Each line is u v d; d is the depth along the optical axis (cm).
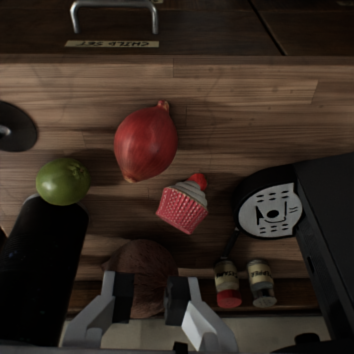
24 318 32.6
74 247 42.1
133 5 37.5
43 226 40.6
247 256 57.9
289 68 33.0
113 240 53.4
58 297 36.7
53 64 32.3
